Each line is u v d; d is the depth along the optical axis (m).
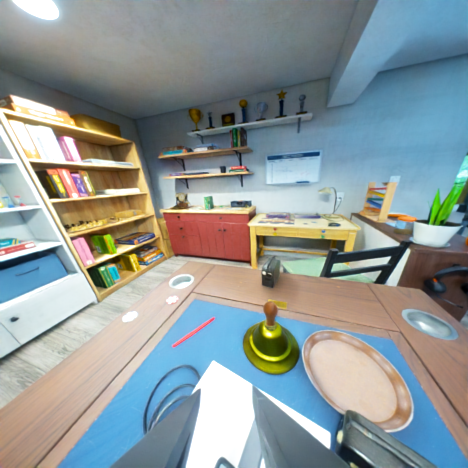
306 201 1.823
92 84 1.331
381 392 0.303
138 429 0.274
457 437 0.250
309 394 0.308
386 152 1.457
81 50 1.000
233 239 1.853
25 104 1.009
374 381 0.320
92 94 1.473
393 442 0.192
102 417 0.290
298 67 1.242
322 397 0.303
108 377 0.351
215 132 1.765
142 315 0.515
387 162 1.482
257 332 0.384
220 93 1.554
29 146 1.020
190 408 0.077
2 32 0.865
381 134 1.421
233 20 0.858
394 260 0.836
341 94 1.240
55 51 0.999
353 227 1.306
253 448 0.171
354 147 1.511
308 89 1.449
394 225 1.195
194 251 2.109
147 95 1.530
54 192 1.174
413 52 1.098
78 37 0.914
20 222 1.211
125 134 1.955
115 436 0.267
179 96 1.573
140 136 2.125
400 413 0.271
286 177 1.779
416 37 0.978
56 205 1.395
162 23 0.856
